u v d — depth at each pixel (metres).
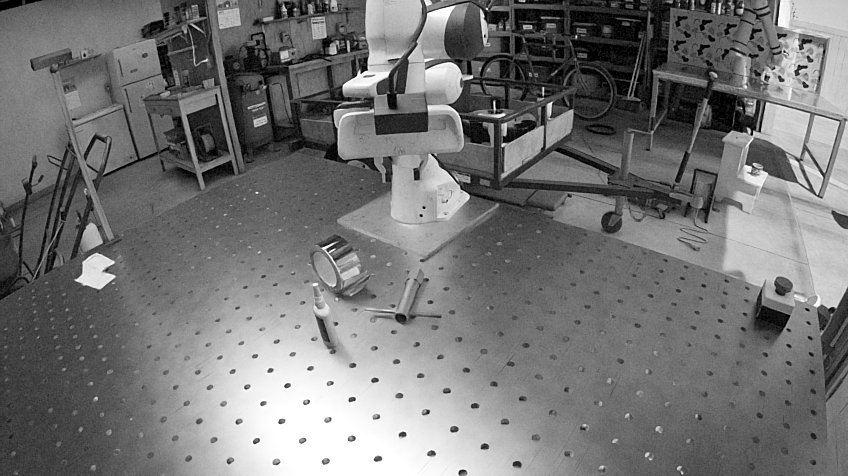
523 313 0.737
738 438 0.448
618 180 2.211
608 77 3.825
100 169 1.153
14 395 0.555
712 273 0.779
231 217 1.165
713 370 0.563
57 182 1.722
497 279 0.829
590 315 0.715
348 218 1.076
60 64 3.812
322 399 0.596
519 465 0.492
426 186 0.992
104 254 1.035
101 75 4.449
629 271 0.815
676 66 3.743
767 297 0.615
